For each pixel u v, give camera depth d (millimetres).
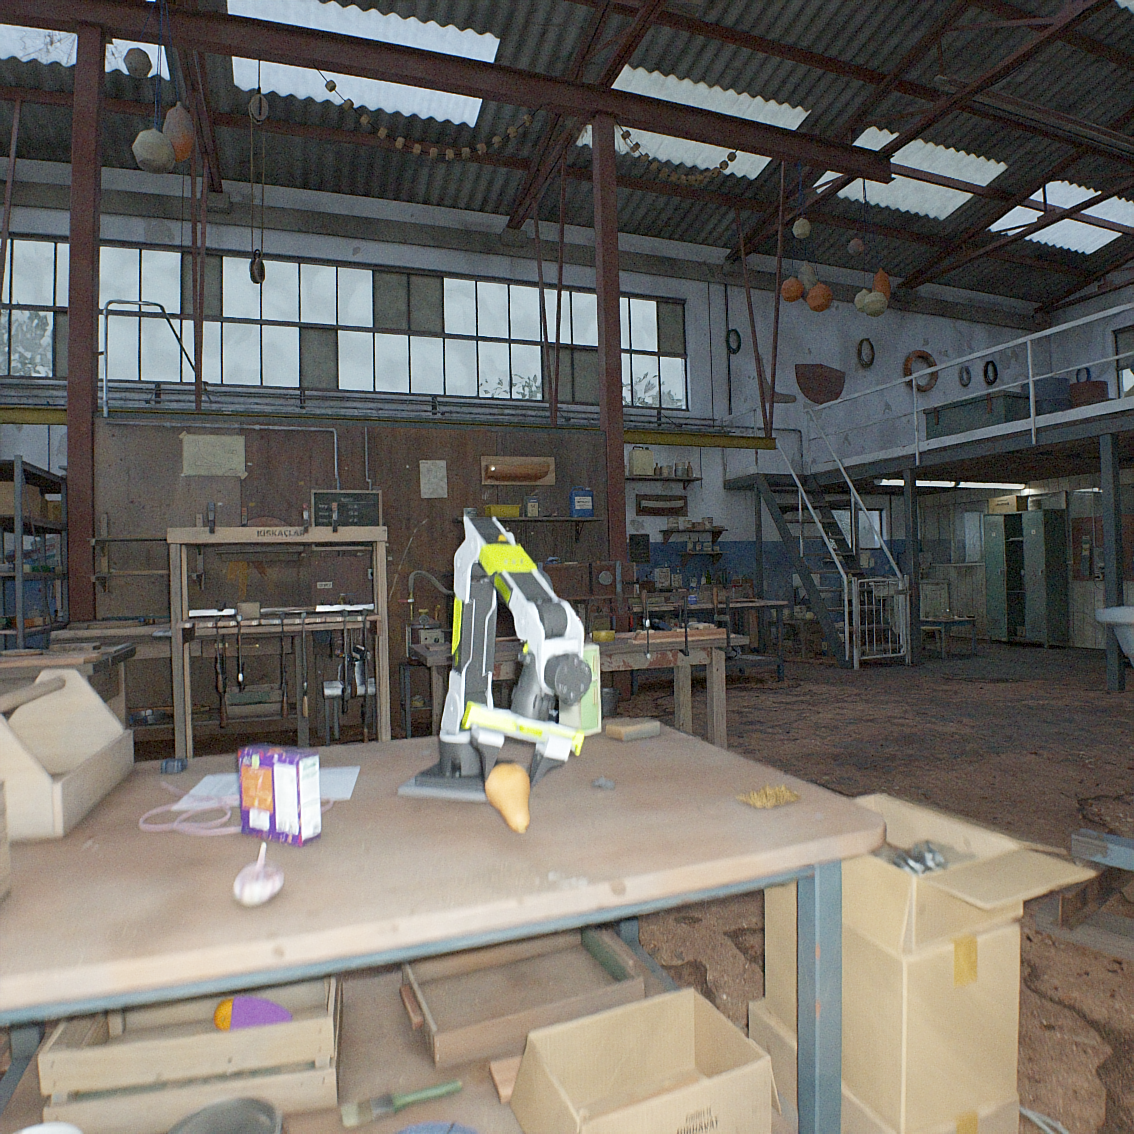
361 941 785
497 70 6020
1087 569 8780
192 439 5148
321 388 8413
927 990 1058
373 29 6460
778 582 10454
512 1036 1348
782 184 8248
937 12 6692
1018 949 1116
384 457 5615
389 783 1343
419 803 1221
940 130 8254
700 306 10095
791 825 1068
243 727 5235
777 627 7092
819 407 9449
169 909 828
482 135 7839
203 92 6634
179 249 7906
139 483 5029
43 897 855
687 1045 1271
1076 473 8810
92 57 4910
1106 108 8009
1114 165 9052
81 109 4887
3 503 4272
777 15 6639
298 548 5295
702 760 1452
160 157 4414
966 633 10594
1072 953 1967
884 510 11179
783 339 10562
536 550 6022
